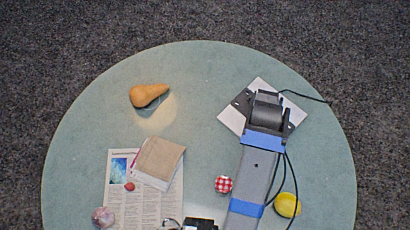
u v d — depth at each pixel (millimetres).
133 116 1130
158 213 1008
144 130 1110
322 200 1021
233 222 693
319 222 997
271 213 1007
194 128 1112
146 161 1051
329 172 1054
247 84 1174
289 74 1189
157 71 1196
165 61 1211
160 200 1022
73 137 1102
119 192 1032
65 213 1010
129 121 1123
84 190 1036
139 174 1044
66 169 1061
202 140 1096
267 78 1183
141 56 1220
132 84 1176
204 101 1150
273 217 1003
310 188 1035
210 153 1079
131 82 1179
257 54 1221
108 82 1179
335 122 1118
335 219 1000
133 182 1044
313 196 1026
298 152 1079
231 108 1129
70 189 1037
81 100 1153
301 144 1089
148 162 1050
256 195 687
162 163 1049
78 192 1033
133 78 1185
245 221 690
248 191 688
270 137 664
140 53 1225
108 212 973
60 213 1010
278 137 662
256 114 719
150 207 1014
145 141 1086
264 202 719
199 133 1105
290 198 965
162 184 1031
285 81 1178
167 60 1213
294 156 1074
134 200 1023
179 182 1043
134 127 1114
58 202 1022
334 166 1061
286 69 1196
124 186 1015
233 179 1047
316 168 1059
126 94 1161
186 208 1014
